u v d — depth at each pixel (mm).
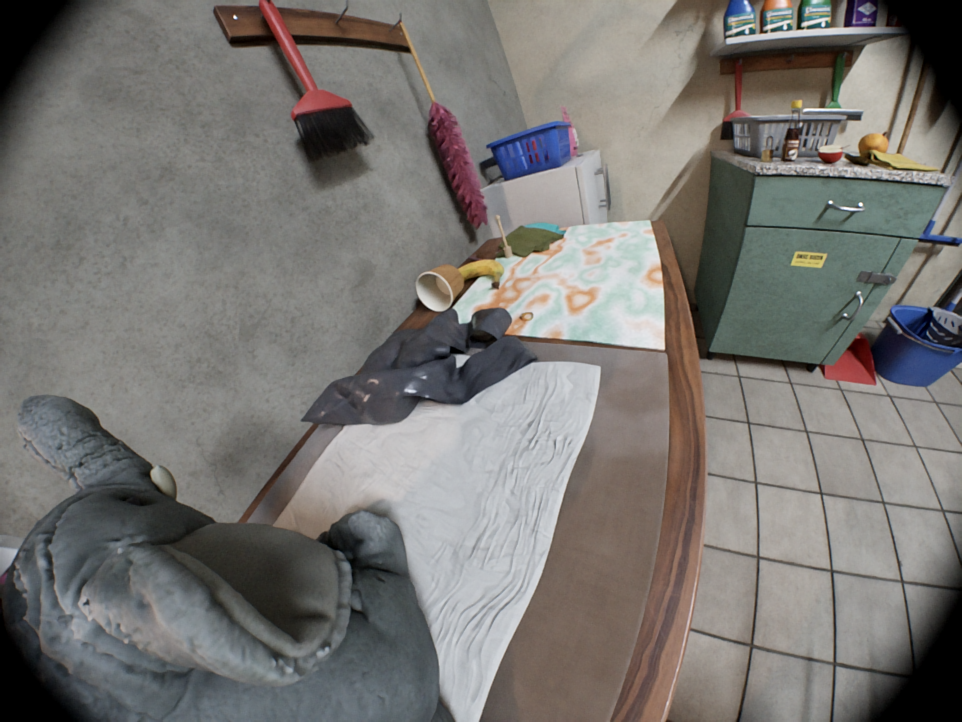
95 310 134
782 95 379
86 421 64
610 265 406
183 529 66
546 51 687
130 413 171
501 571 153
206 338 249
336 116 289
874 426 378
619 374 241
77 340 120
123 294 158
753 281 589
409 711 65
